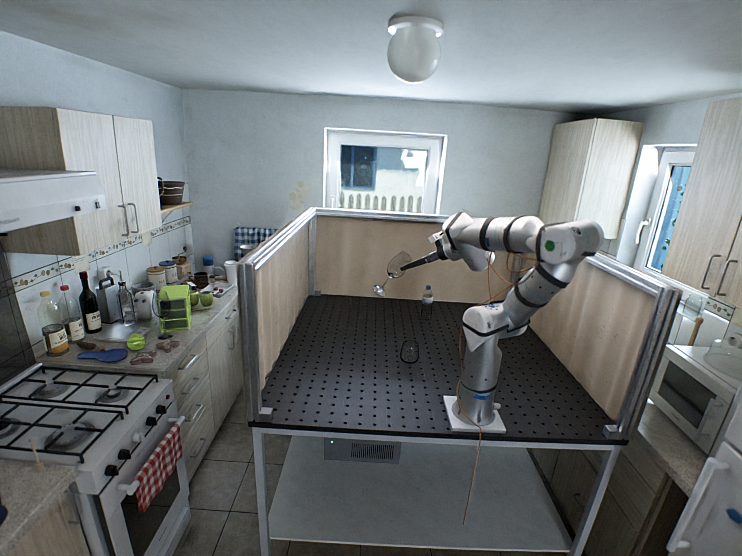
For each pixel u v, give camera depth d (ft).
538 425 4.531
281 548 5.693
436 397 4.976
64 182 3.765
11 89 4.552
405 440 4.404
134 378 5.052
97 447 3.845
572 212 8.000
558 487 6.412
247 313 3.925
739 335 5.076
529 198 9.621
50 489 3.211
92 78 5.960
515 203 9.664
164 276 7.826
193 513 6.145
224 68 6.357
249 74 6.800
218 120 9.078
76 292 5.960
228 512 6.216
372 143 9.661
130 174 5.554
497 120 9.043
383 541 5.136
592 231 3.267
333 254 8.103
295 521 5.347
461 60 5.014
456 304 8.227
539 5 3.056
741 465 3.048
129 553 4.168
